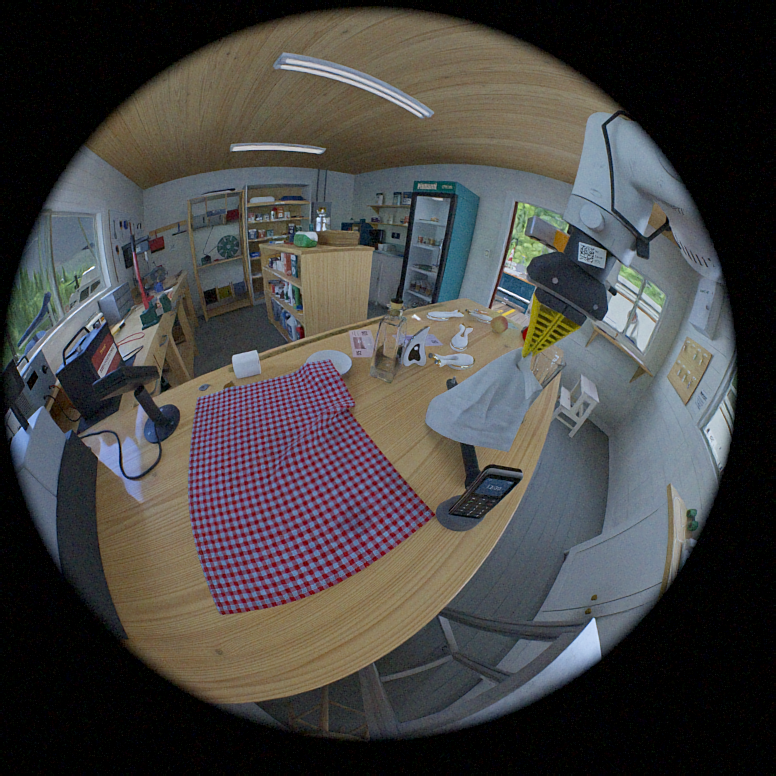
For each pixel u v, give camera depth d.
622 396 1.216
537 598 0.460
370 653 0.093
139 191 0.834
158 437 0.262
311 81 0.359
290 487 0.273
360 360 0.540
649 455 0.540
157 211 1.349
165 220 1.542
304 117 0.845
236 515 0.221
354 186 3.182
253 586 0.147
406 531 0.237
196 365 1.836
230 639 0.067
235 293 2.871
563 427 1.561
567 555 0.612
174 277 1.718
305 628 0.115
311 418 0.380
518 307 4.485
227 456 0.292
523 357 0.211
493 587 0.616
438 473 0.314
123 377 0.163
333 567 0.191
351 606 0.150
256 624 0.102
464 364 0.541
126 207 0.679
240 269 2.926
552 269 0.122
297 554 0.198
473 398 0.285
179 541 0.156
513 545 0.803
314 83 0.387
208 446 0.297
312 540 0.217
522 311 4.435
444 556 0.206
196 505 0.211
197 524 0.189
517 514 0.965
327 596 0.158
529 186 1.264
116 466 0.188
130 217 0.827
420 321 0.772
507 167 1.289
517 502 0.262
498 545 0.823
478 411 0.282
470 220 1.925
